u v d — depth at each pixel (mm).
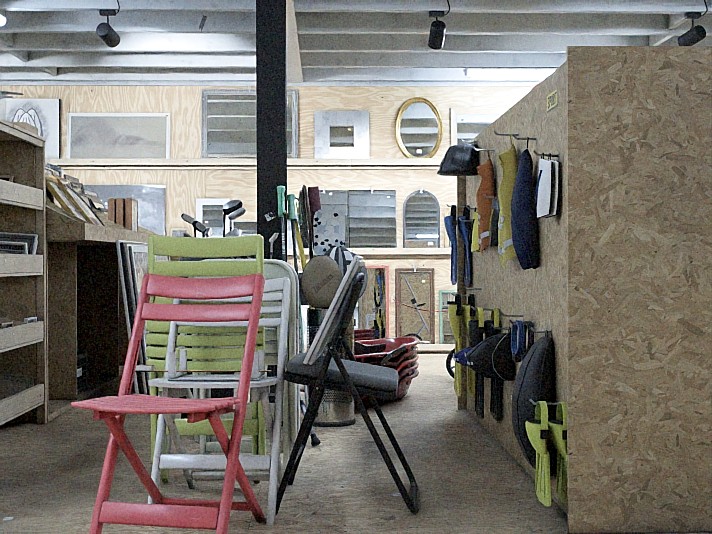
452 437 4482
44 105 8408
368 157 8493
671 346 2887
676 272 2886
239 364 3444
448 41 7307
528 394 3217
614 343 2882
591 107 2875
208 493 3413
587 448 2881
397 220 8567
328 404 4782
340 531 2925
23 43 7202
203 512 2640
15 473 3749
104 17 6637
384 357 5405
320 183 8542
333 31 6689
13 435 4576
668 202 2884
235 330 3447
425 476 3670
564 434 3000
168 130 8463
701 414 2892
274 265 3699
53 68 8261
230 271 3466
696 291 2889
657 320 2886
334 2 6099
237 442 2721
